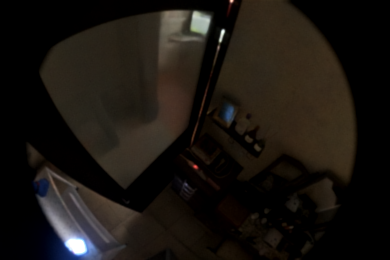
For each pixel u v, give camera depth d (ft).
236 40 2.104
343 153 1.482
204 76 2.808
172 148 3.853
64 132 0.920
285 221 3.281
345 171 1.509
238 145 3.619
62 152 0.977
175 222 5.396
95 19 0.595
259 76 2.229
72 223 2.467
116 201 2.639
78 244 2.035
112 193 2.310
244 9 1.588
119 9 0.681
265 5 1.308
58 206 2.578
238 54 2.262
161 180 4.948
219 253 3.625
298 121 2.072
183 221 5.471
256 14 1.523
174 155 4.463
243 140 2.962
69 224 2.410
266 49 1.827
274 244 2.849
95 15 0.570
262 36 1.726
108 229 4.574
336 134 1.517
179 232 5.150
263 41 1.773
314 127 1.850
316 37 1.077
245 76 2.442
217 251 3.692
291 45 1.470
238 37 2.038
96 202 5.145
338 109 1.337
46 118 0.686
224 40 2.224
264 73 2.123
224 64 2.613
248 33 1.860
